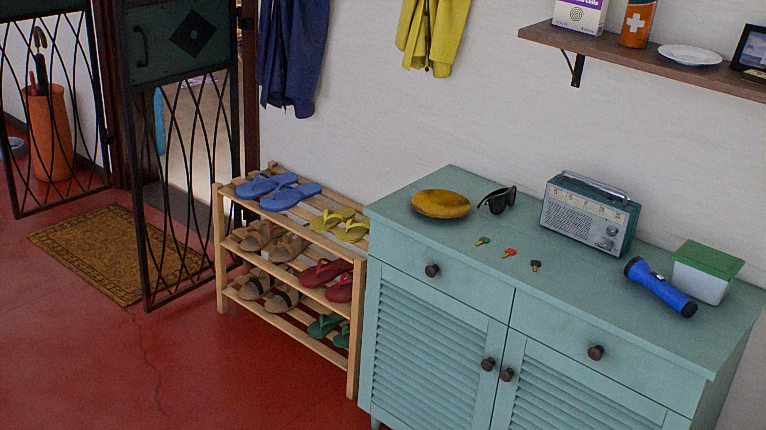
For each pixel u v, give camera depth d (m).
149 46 2.510
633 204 1.930
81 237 3.402
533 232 2.052
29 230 3.448
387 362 2.293
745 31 1.682
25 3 3.131
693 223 1.957
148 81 2.556
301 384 2.687
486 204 2.106
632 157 2.004
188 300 3.071
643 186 2.011
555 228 2.051
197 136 4.468
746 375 2.004
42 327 2.863
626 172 2.029
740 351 1.918
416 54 2.233
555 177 2.041
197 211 3.700
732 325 1.740
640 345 1.682
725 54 1.769
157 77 2.579
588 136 2.066
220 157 4.243
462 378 2.113
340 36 2.531
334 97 2.646
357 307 2.442
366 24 2.441
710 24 1.768
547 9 2.019
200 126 4.598
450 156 2.400
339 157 2.732
